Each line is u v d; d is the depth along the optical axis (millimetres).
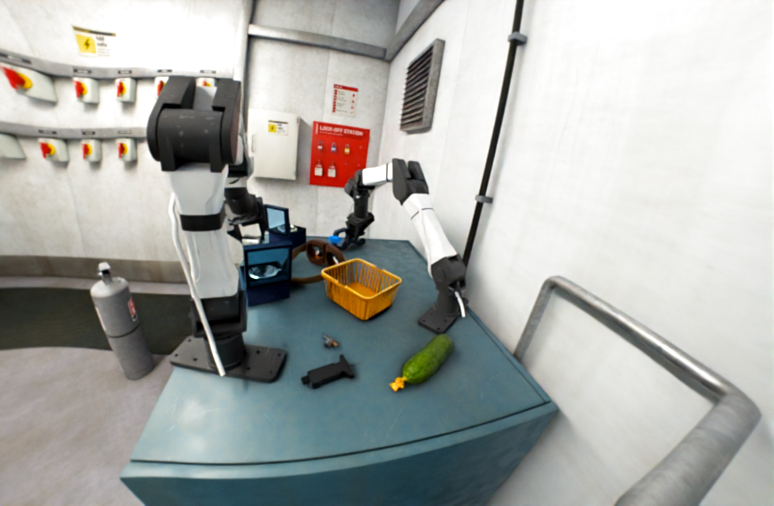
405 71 1549
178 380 331
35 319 1213
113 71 1289
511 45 557
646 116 317
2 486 636
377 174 784
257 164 1832
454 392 410
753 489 187
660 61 278
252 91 1745
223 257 319
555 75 486
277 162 1870
